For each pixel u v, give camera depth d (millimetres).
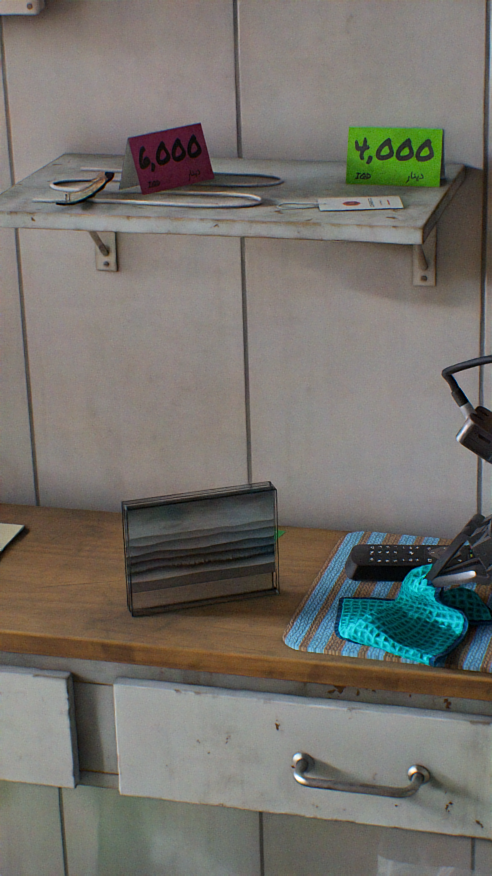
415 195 1667
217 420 1950
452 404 1874
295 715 1691
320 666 1671
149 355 1943
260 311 1892
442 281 1829
